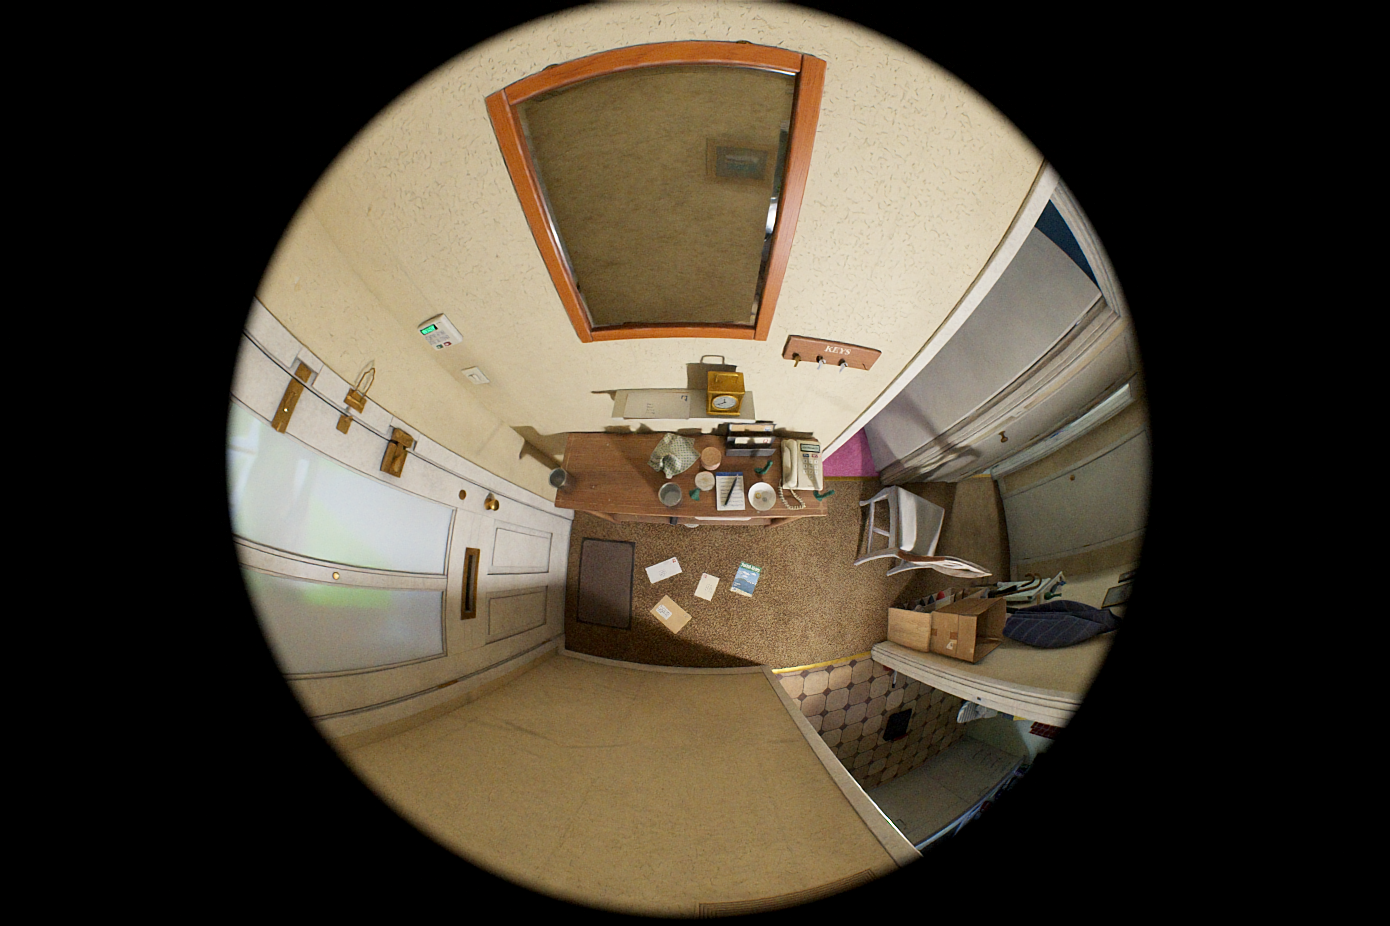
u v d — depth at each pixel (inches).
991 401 28.23
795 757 17.49
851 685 46.08
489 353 23.31
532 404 34.28
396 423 17.33
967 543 58.03
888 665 41.03
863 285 15.21
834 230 11.65
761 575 61.20
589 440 41.89
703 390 30.88
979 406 31.27
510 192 8.58
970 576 29.83
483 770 8.16
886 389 26.84
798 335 21.74
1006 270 15.18
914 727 33.65
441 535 25.04
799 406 33.24
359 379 11.60
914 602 50.86
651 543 65.20
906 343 19.61
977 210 5.02
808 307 18.53
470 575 29.69
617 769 15.95
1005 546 54.12
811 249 13.51
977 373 29.97
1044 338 12.37
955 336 33.87
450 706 15.29
